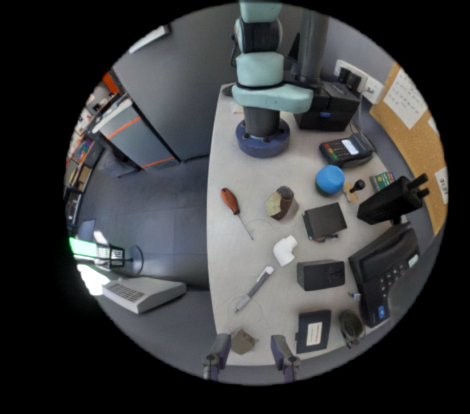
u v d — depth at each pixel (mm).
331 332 163
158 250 961
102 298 253
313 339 153
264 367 138
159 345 160
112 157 1023
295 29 347
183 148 1121
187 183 1237
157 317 321
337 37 273
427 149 151
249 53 152
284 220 284
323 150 325
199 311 456
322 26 88
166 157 1200
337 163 304
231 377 103
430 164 151
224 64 535
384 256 170
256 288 219
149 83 496
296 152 362
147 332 199
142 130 815
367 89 280
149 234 1029
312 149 365
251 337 174
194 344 214
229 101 526
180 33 292
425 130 140
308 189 311
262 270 243
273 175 334
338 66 359
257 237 273
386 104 246
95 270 600
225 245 269
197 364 131
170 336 224
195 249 961
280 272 238
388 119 263
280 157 358
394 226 224
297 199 302
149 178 1324
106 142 769
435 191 143
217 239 276
